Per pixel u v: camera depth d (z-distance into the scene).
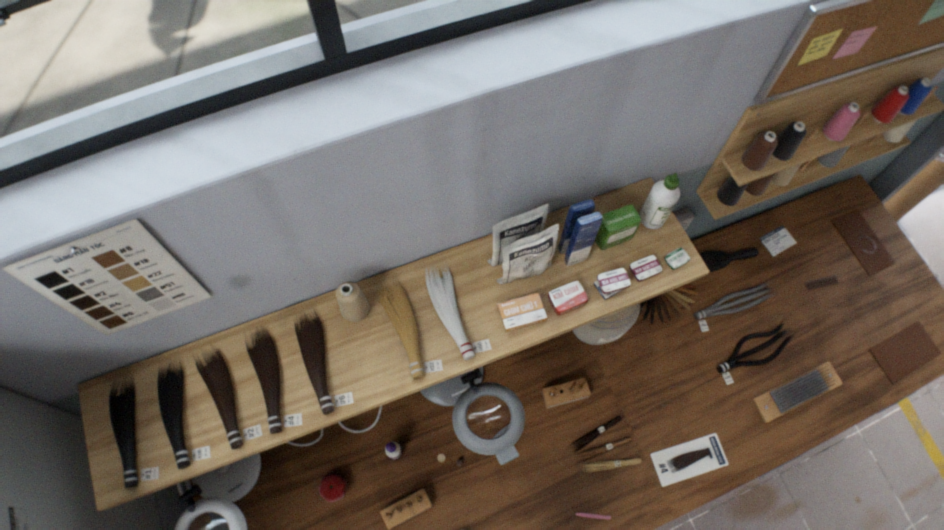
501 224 1.129
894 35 1.188
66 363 1.068
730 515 2.255
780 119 1.334
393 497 1.552
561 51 0.919
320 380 1.134
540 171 1.151
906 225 2.810
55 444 1.138
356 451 1.601
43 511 1.019
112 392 1.130
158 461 1.085
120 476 1.072
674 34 0.940
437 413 1.646
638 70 0.980
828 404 1.659
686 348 1.729
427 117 0.880
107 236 0.810
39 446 1.082
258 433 1.110
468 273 1.253
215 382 1.136
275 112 0.865
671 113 1.149
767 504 2.271
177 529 1.148
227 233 0.930
